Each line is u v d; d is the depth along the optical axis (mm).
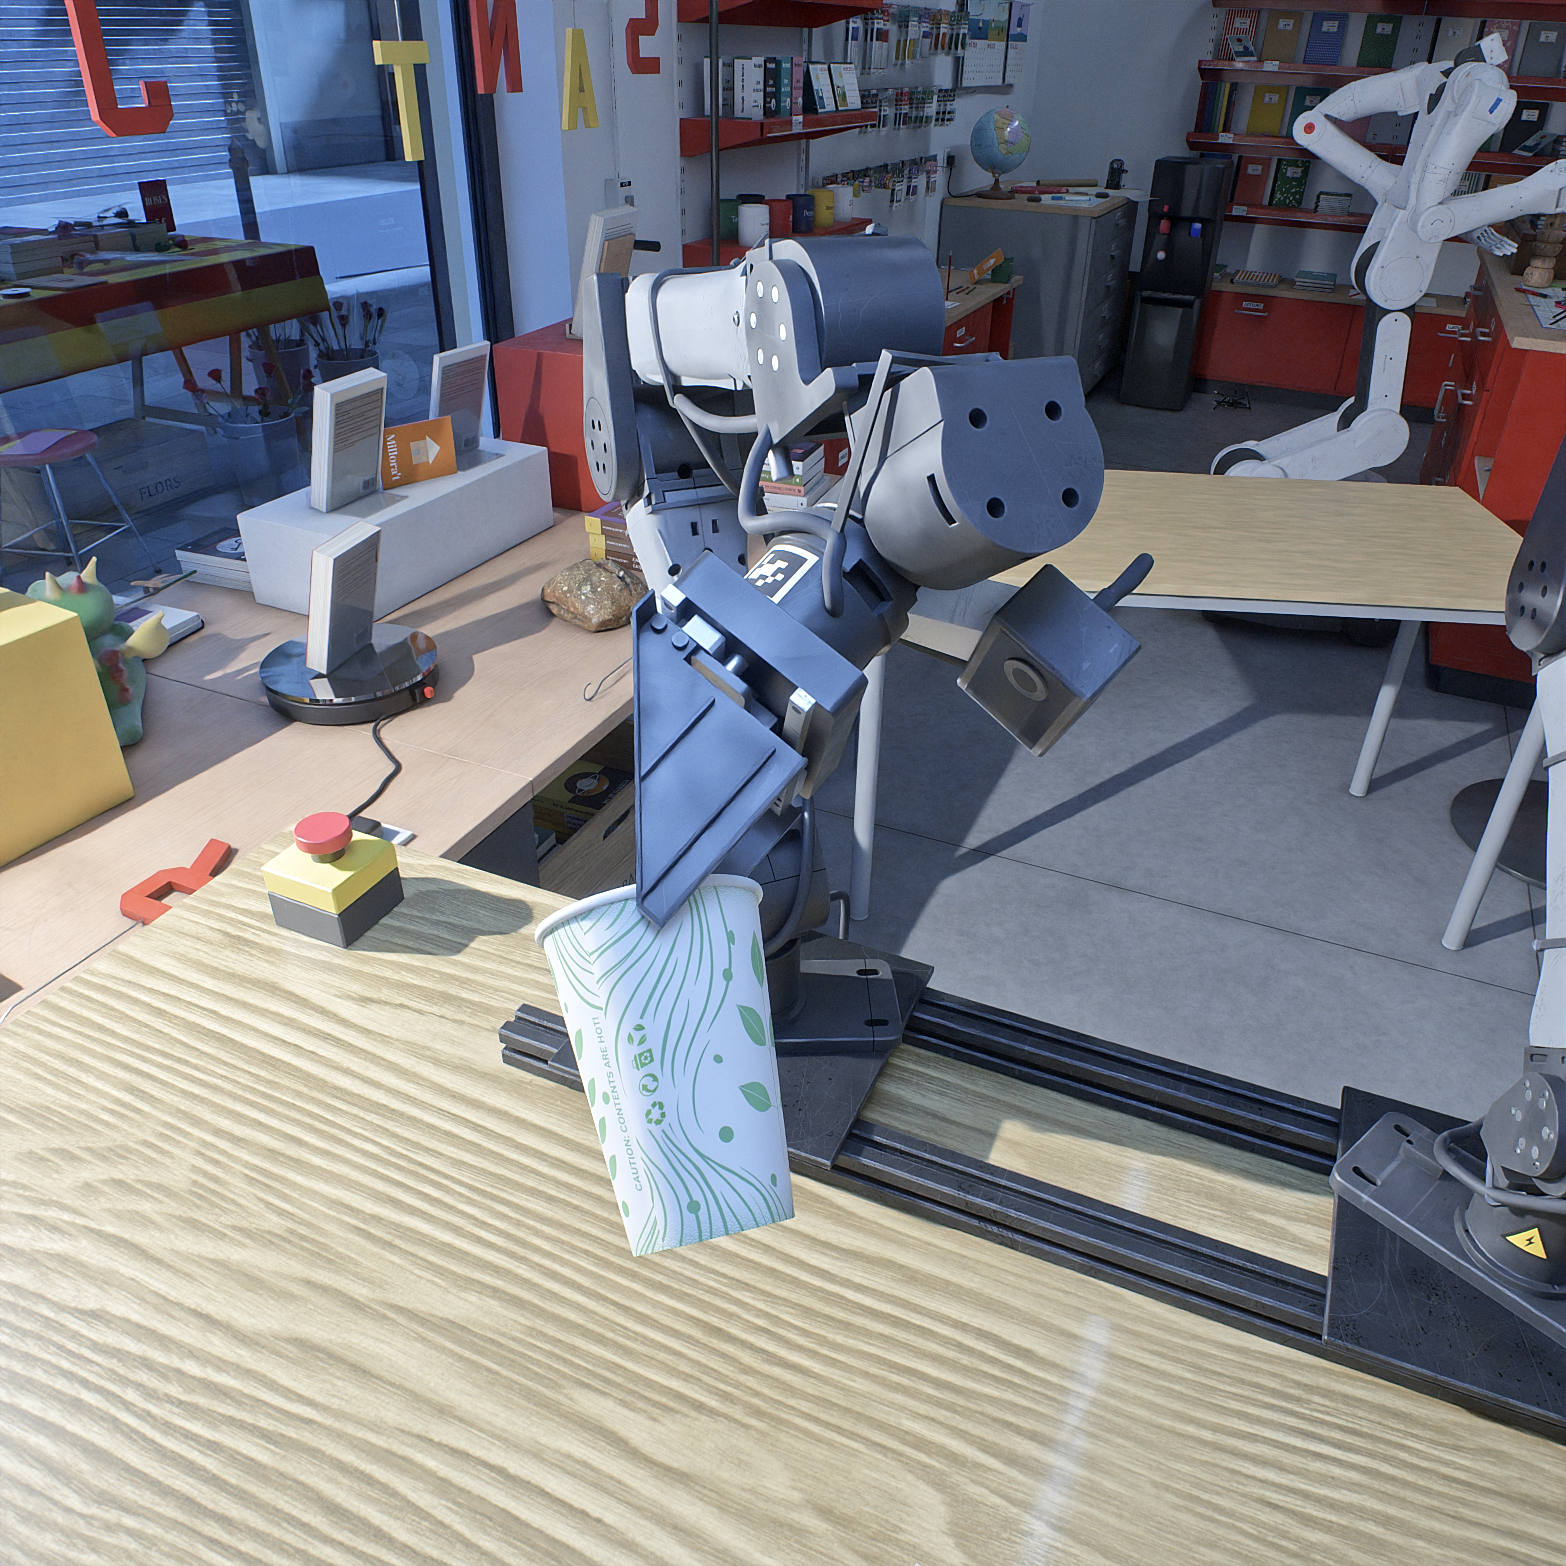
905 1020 773
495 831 1563
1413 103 3088
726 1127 370
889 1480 559
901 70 4237
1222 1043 2062
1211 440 5207
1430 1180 656
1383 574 1984
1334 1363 612
